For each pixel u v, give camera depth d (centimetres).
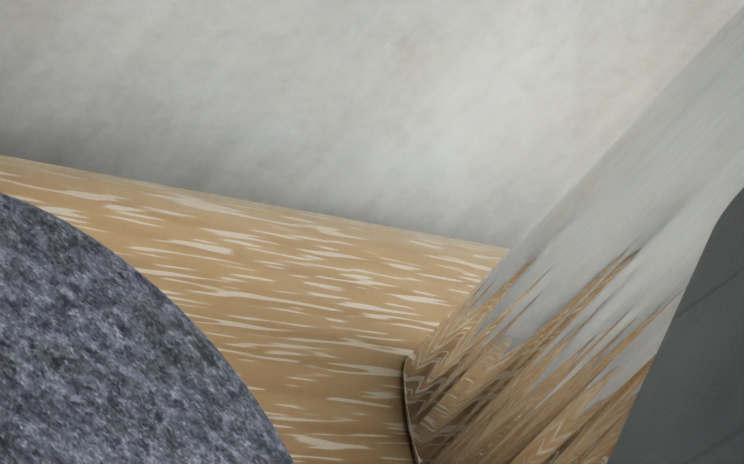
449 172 44.1
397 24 39.1
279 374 34.3
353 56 39.2
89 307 25.8
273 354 34.6
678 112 33.2
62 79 35.6
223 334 34.0
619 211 33.3
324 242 38.6
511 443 33.4
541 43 42.0
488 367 34.5
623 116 45.8
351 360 36.2
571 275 33.6
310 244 38.2
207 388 26.3
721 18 44.6
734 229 20.4
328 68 39.1
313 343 35.8
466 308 36.0
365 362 36.5
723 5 44.3
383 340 37.5
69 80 35.7
